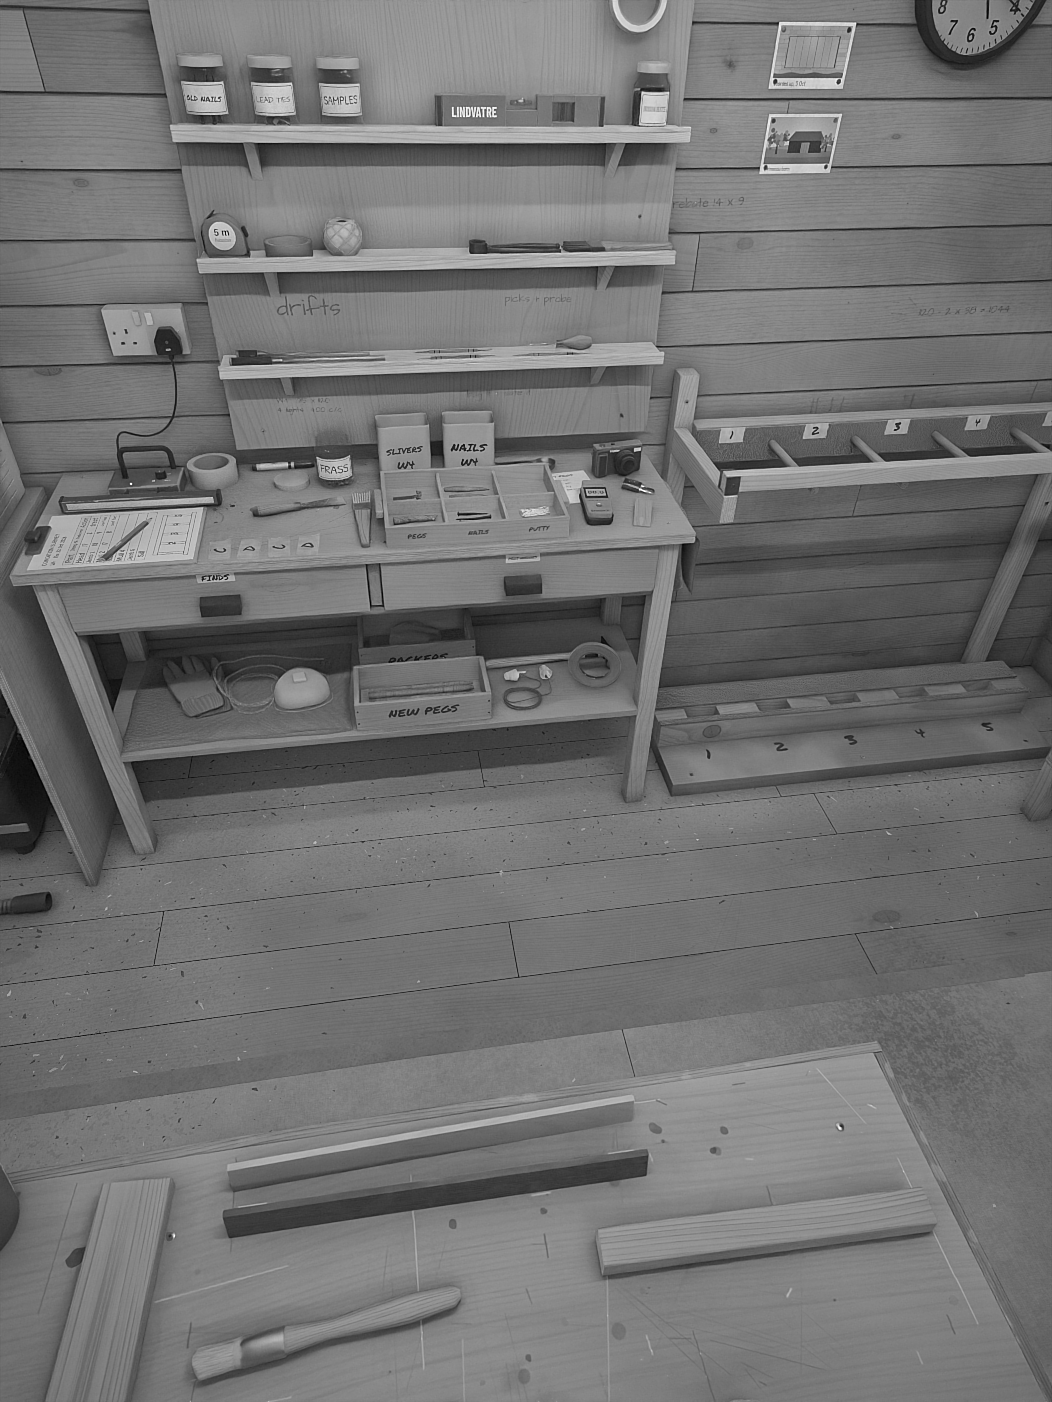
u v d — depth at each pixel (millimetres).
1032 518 2402
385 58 1539
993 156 1858
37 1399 704
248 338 1784
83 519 1784
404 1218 807
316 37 1507
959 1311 762
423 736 2508
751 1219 792
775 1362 731
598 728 2550
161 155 1627
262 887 2087
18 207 1642
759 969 1943
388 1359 727
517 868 2146
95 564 1654
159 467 1986
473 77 1576
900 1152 862
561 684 2191
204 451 1975
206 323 1813
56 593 1692
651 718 2147
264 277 1720
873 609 2576
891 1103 899
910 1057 1794
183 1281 766
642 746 2202
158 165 1635
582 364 1829
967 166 1866
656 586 1905
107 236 1692
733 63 1679
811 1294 768
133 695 2124
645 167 1708
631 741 2202
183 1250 784
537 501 1855
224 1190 823
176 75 1509
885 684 2533
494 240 1744
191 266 1745
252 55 1478
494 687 2176
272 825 2238
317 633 2321
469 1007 1858
